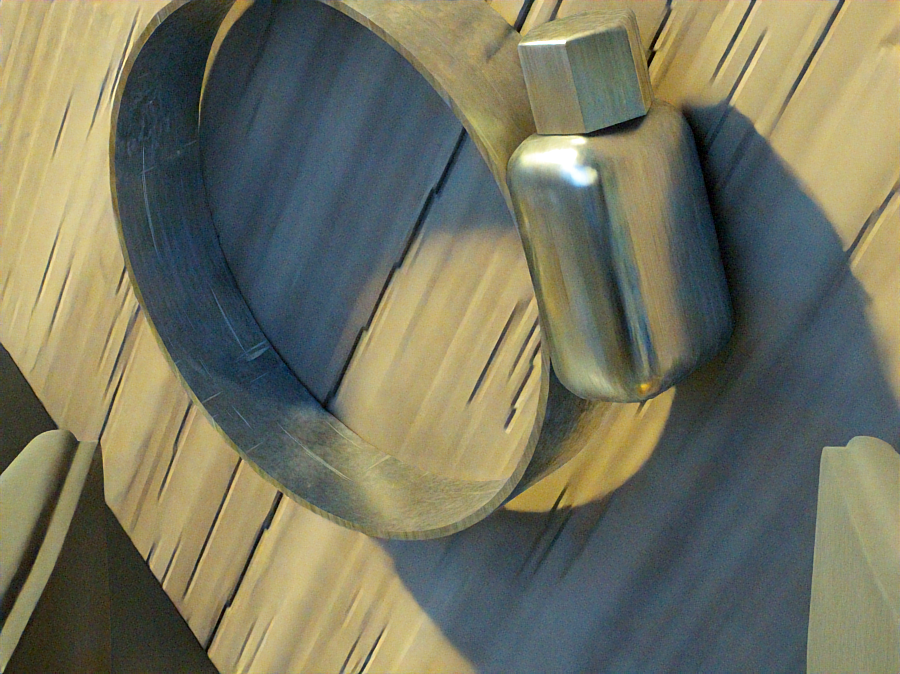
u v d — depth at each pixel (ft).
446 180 0.569
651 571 0.576
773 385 0.531
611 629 0.593
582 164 0.490
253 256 0.623
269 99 0.597
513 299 0.571
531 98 0.500
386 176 0.581
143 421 0.679
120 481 0.697
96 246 0.662
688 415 0.550
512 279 0.568
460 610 0.625
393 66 0.566
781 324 0.523
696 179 0.509
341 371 0.618
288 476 0.604
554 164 0.493
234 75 0.601
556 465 0.561
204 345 0.619
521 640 0.615
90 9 0.626
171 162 0.613
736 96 0.507
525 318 0.571
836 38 0.486
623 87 0.493
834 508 0.341
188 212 0.620
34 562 0.308
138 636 0.692
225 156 0.615
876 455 0.341
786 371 0.527
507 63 0.524
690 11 0.506
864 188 0.496
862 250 0.502
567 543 0.591
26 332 0.698
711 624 0.571
